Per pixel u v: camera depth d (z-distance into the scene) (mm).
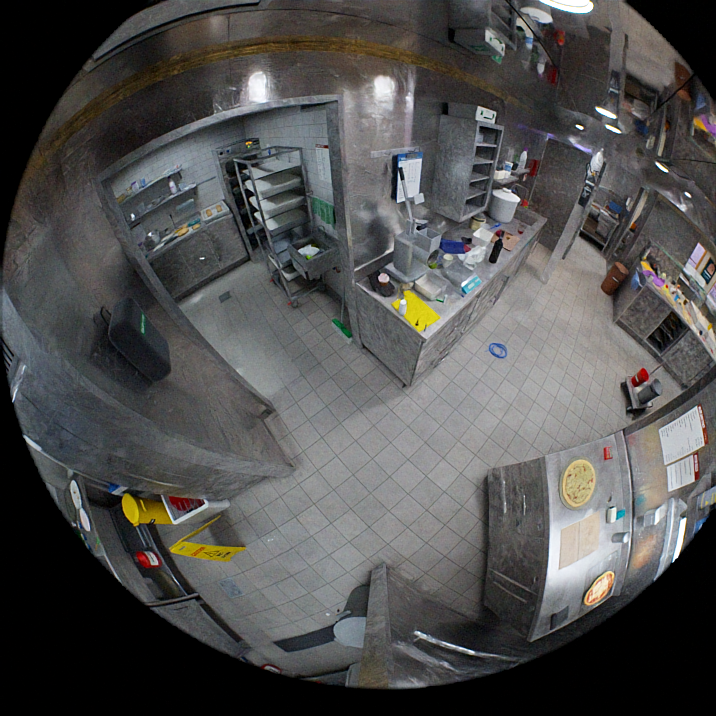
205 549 577
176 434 468
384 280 1471
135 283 547
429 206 1683
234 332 2300
